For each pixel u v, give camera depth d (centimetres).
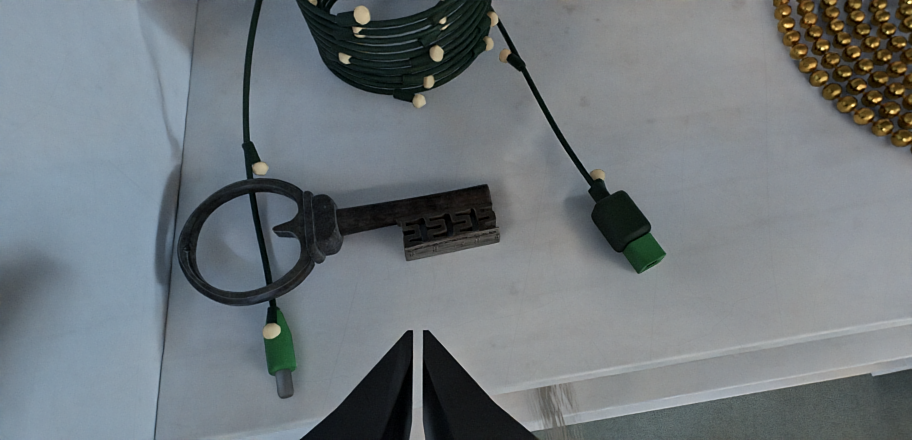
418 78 21.7
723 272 19.4
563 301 19.2
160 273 19.8
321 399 18.1
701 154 21.6
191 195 21.9
